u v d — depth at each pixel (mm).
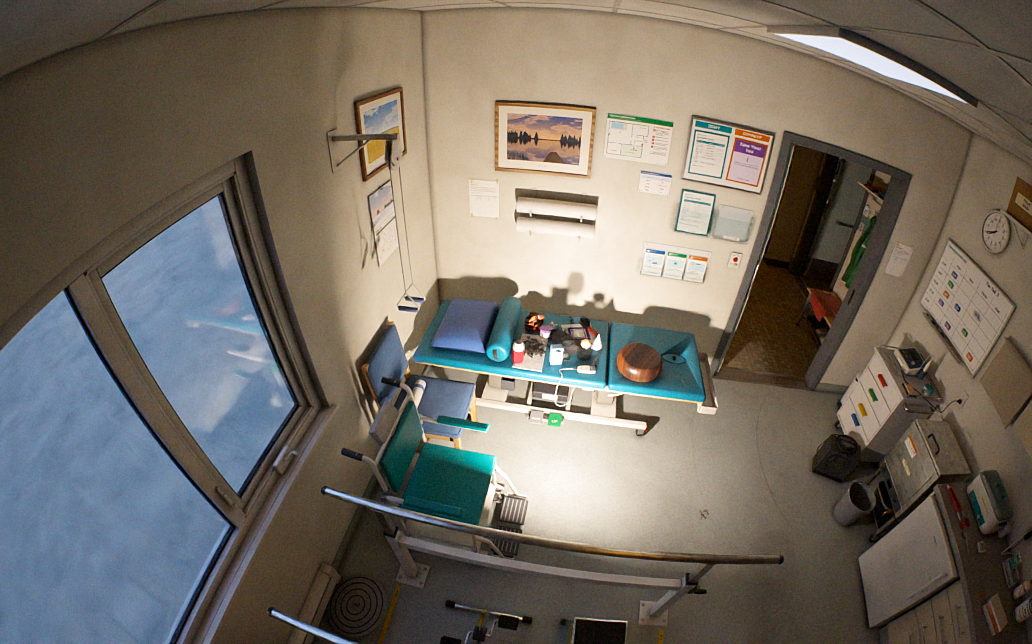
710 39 1961
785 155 2257
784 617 1851
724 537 2348
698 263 2890
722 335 3223
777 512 2444
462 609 2052
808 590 1955
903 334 2637
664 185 2614
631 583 1686
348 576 2115
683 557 1468
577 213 2748
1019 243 1283
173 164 909
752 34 1689
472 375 3519
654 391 2614
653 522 2478
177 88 832
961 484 1451
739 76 2052
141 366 970
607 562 2279
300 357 1810
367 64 1792
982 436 1546
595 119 2450
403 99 2265
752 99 2116
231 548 1348
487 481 2162
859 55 913
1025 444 996
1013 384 1280
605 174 2664
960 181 1838
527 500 2473
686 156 2445
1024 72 212
